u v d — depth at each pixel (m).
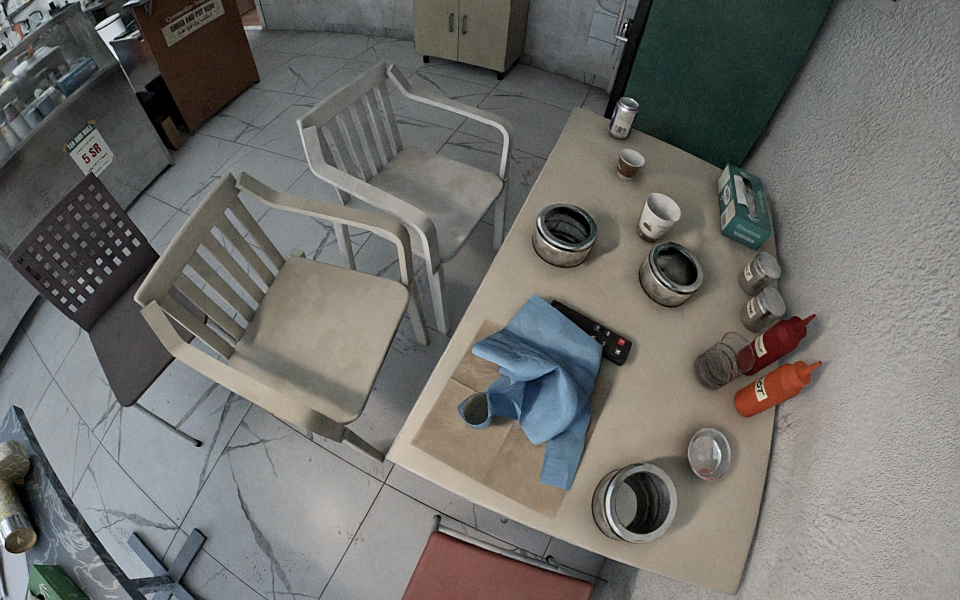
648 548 0.513
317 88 2.439
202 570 1.063
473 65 2.567
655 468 0.518
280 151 2.088
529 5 2.164
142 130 1.747
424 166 1.369
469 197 1.292
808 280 0.664
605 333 0.673
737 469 0.563
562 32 2.236
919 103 0.303
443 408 0.634
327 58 2.689
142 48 1.603
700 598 0.566
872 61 0.435
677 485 0.560
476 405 0.636
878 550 0.243
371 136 1.251
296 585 1.072
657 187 0.895
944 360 0.241
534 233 0.778
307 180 1.952
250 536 1.143
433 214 1.254
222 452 1.285
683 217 0.847
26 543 0.428
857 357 0.441
